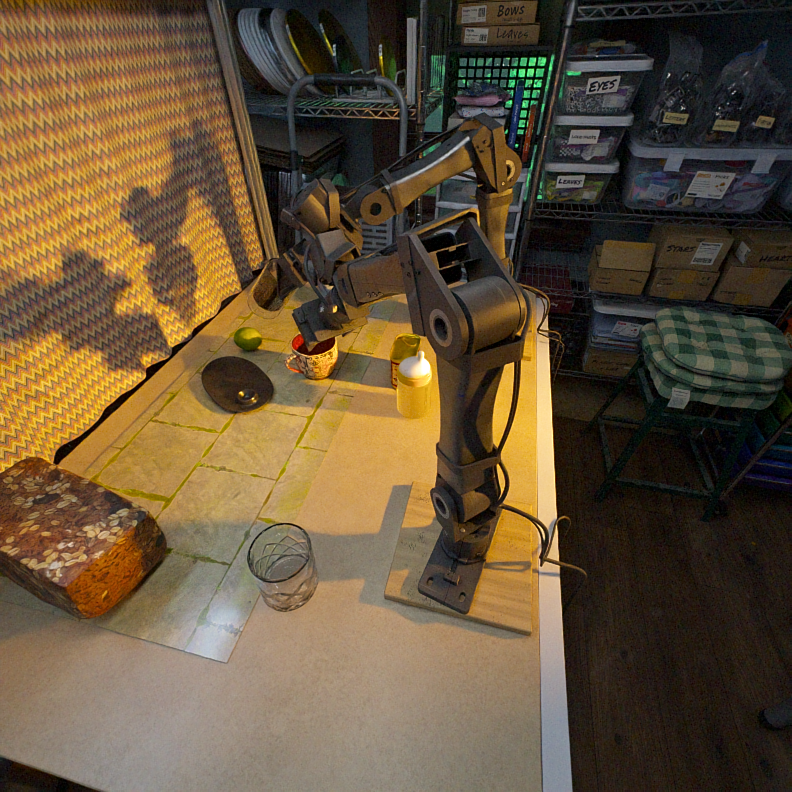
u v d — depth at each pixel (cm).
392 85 128.6
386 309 118.3
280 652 55.1
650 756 111.0
